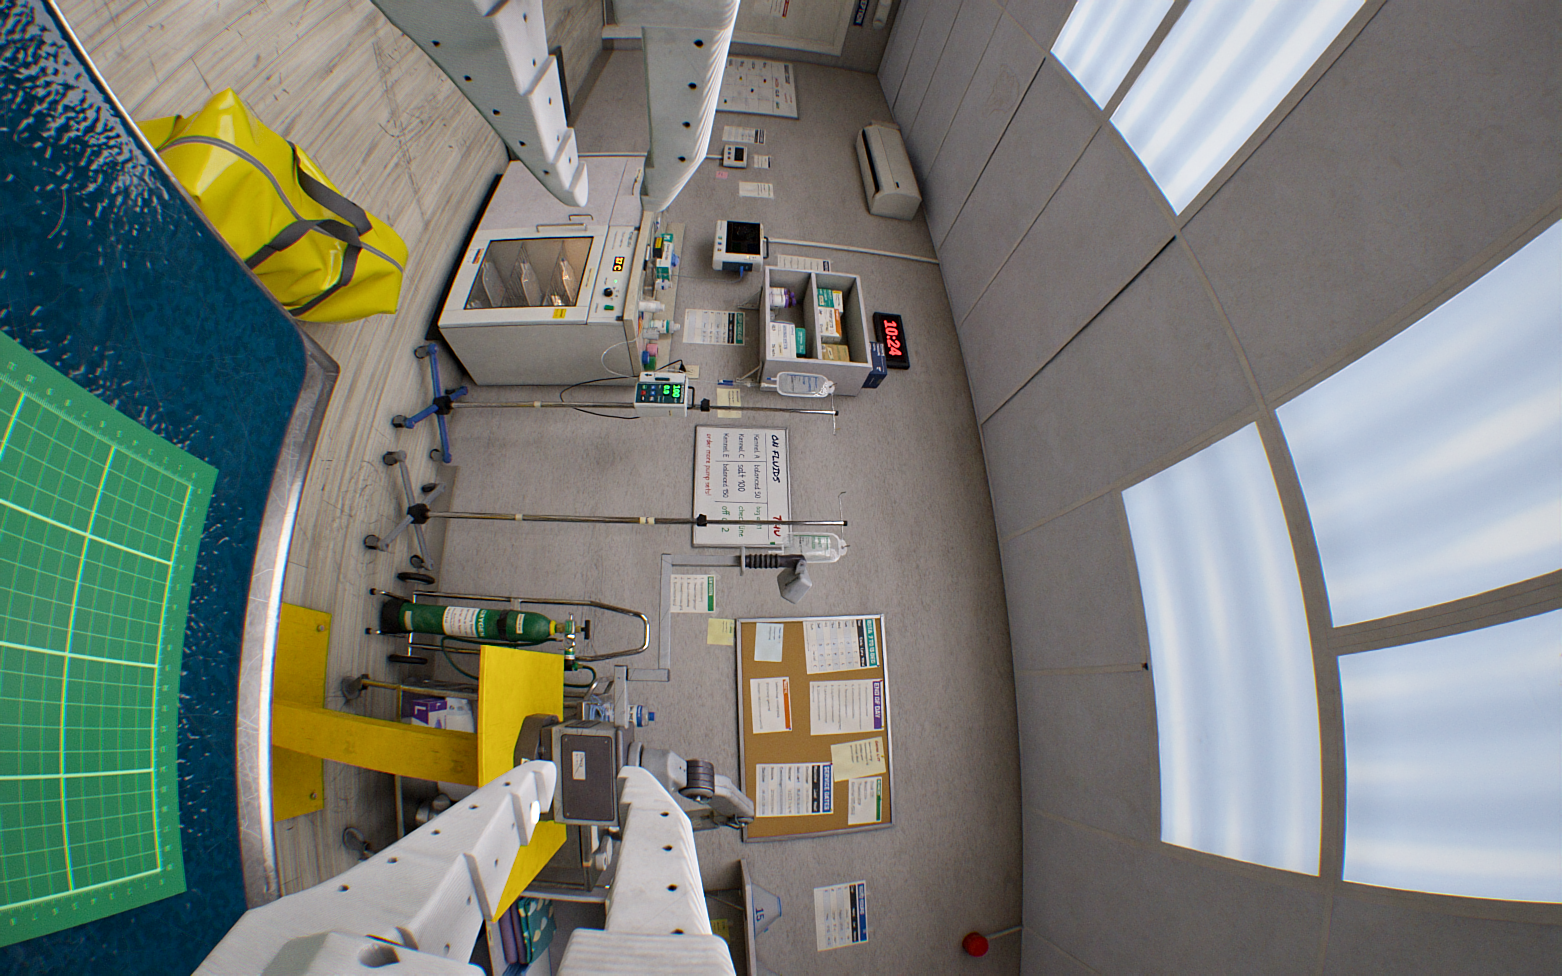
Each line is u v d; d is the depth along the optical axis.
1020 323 2.024
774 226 2.666
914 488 2.221
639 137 2.818
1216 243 1.003
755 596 1.935
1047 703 1.749
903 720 1.854
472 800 0.071
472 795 0.072
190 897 0.083
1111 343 1.493
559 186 0.099
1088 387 1.623
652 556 1.918
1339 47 0.463
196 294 0.130
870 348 2.192
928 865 1.647
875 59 3.552
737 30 3.305
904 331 2.539
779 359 2.030
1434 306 0.452
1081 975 1.165
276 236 0.576
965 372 2.516
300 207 0.659
